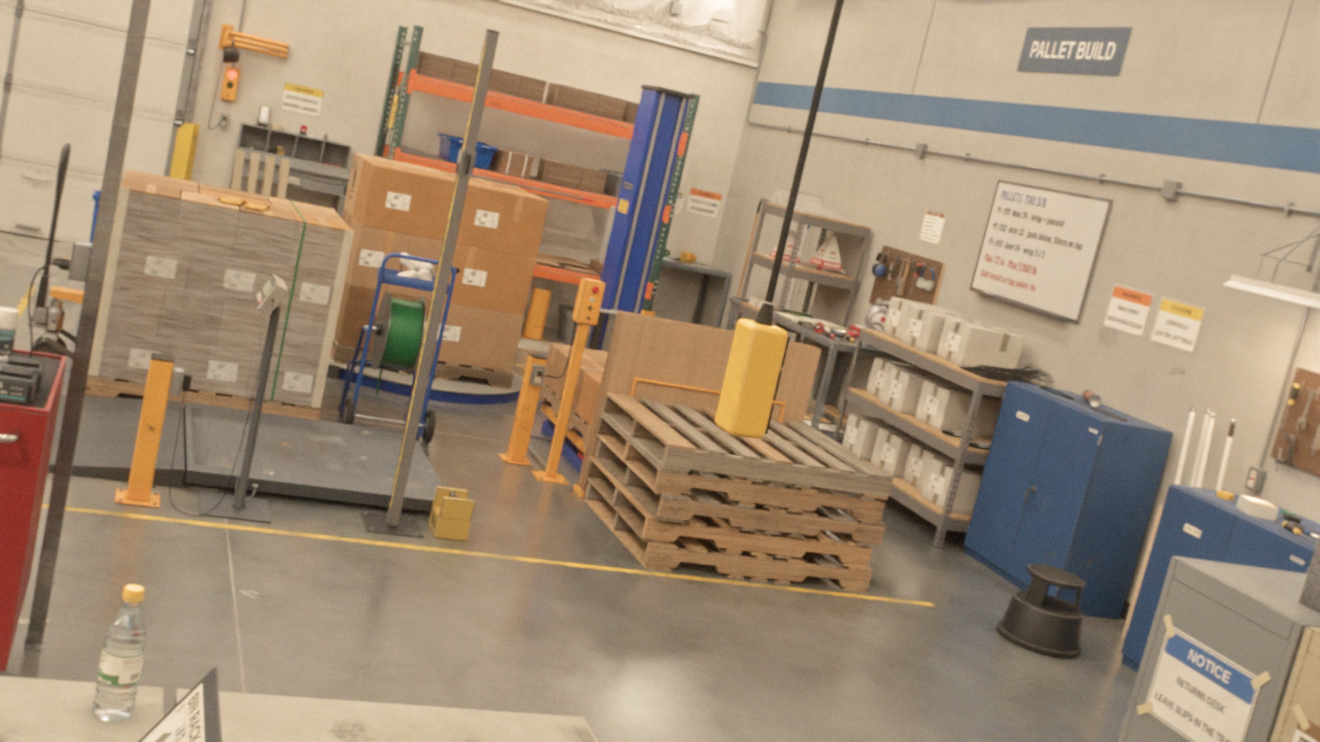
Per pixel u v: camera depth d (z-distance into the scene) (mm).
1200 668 2922
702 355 7558
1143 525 7452
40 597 4299
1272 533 5998
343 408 8160
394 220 9019
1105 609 7491
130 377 7295
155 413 5772
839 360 10890
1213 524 6321
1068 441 7474
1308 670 2671
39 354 4264
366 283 9047
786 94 12758
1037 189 8907
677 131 9832
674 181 12371
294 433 7123
